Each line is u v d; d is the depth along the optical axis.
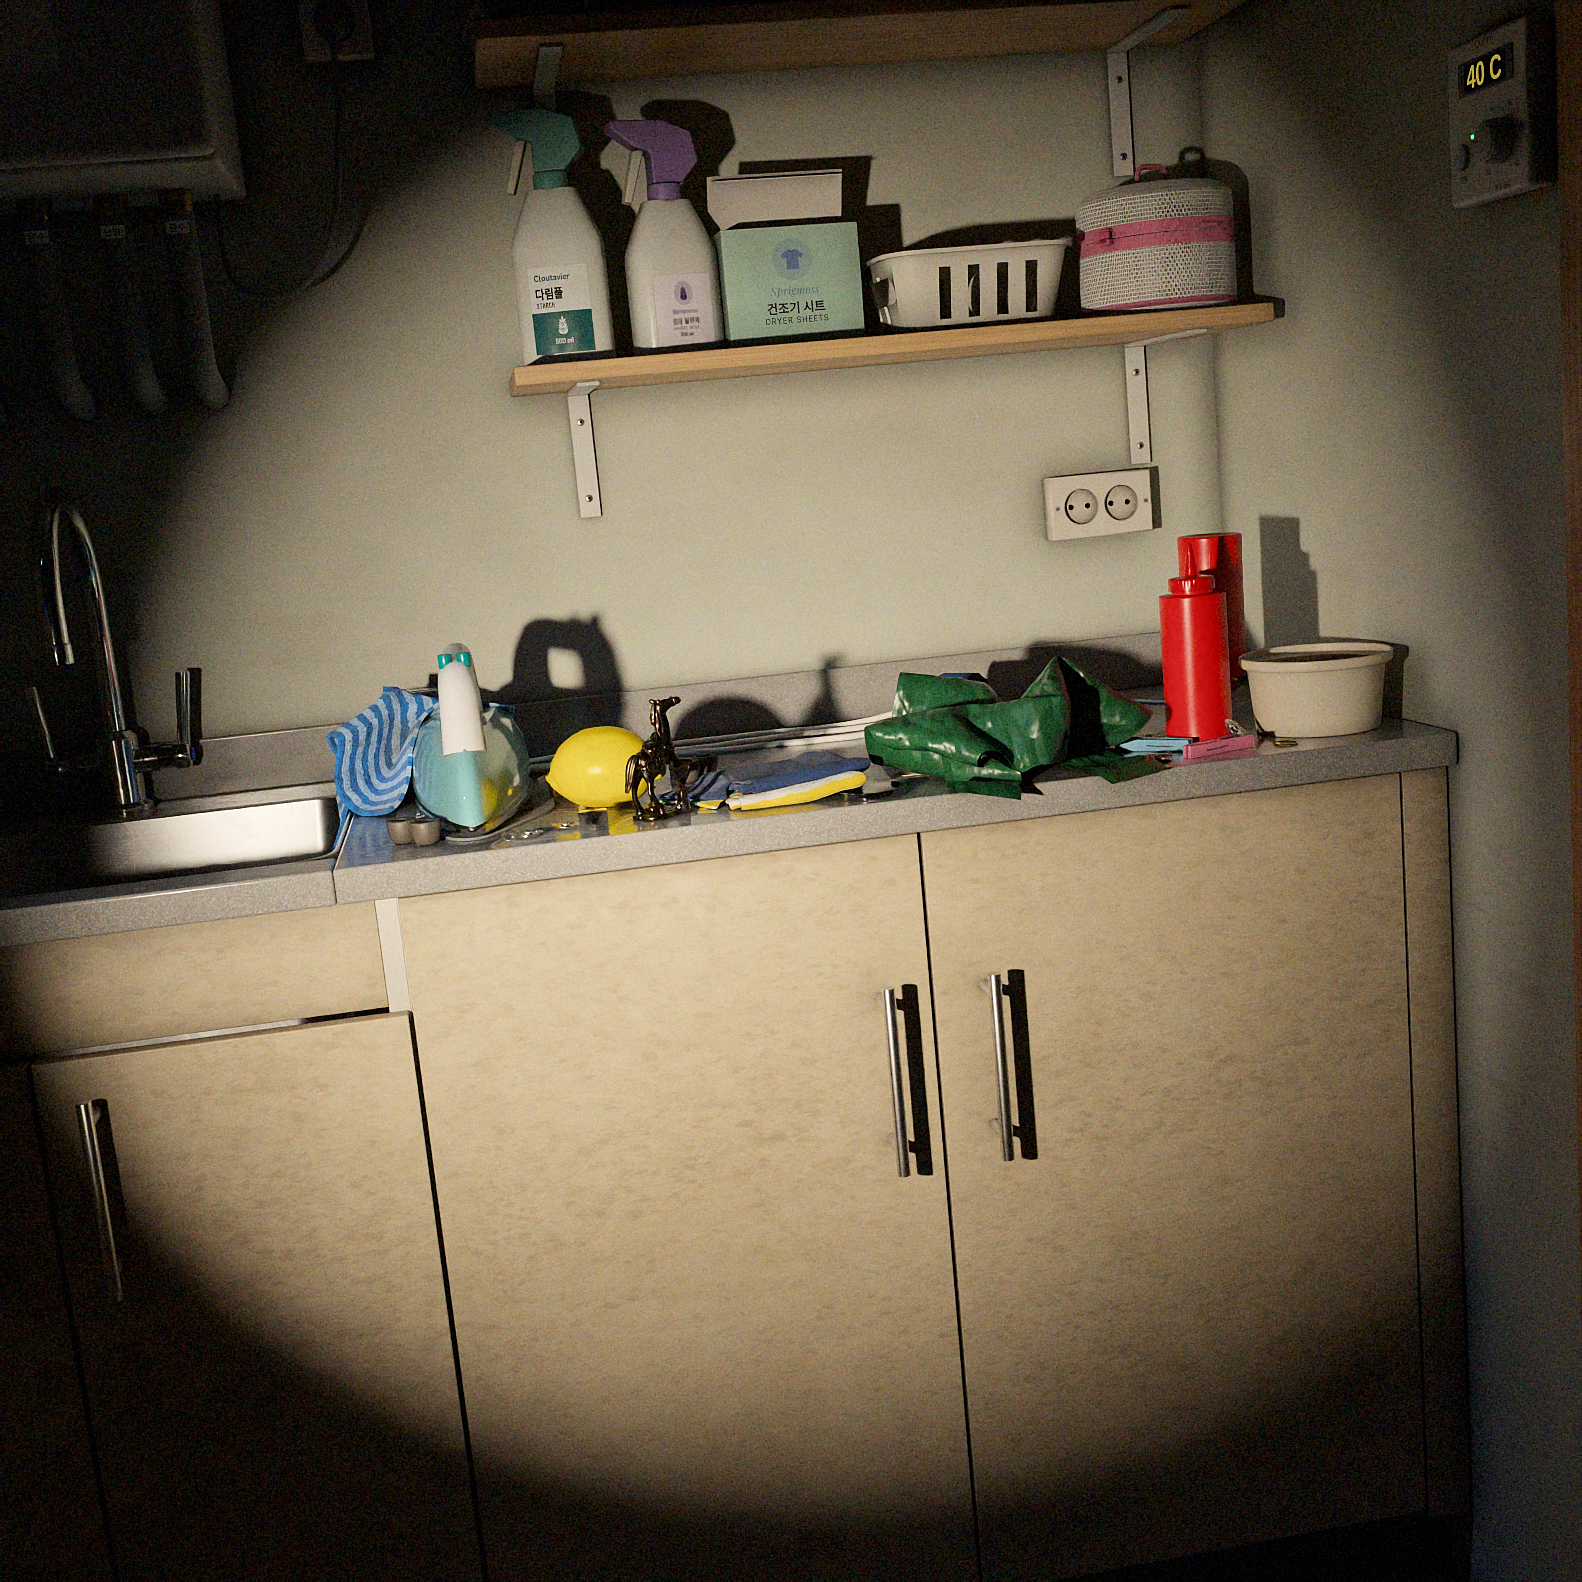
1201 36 2.032
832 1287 1.671
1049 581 2.116
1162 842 1.656
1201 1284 1.731
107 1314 1.566
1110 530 2.087
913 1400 1.701
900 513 2.076
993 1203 1.684
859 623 2.088
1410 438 1.690
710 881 1.593
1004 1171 1.681
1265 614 2.049
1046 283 1.887
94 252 1.896
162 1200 1.558
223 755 1.982
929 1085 1.656
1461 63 1.491
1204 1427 1.755
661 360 1.789
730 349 1.798
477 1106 1.590
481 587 2.013
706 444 2.028
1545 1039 1.586
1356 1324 1.765
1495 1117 1.685
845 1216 1.662
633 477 2.021
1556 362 1.452
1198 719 1.706
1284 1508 1.784
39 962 1.530
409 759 1.769
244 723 1.994
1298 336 1.888
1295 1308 1.752
